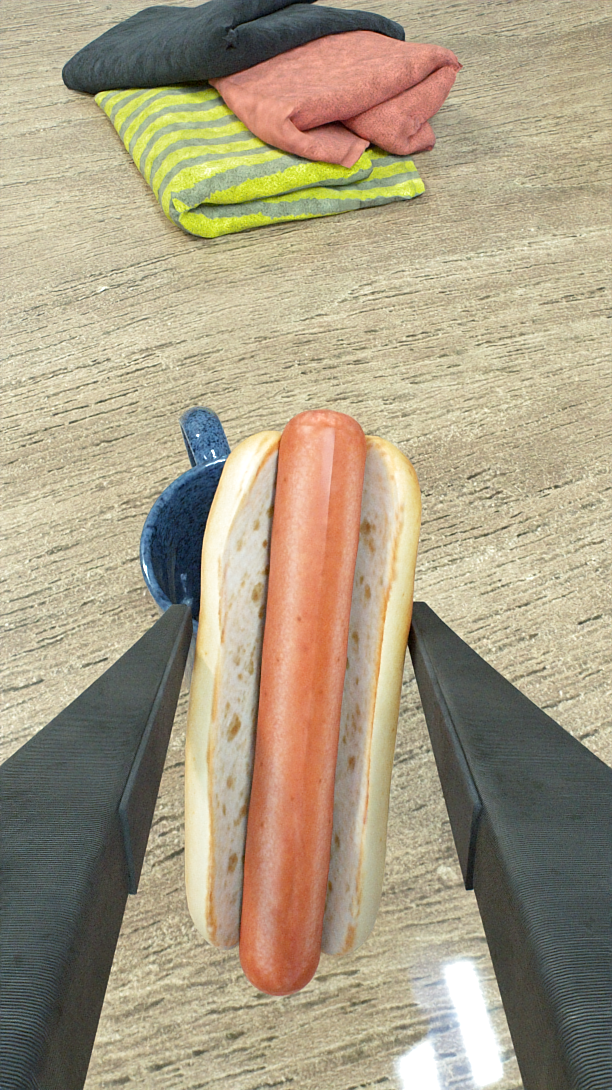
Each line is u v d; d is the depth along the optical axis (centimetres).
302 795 16.3
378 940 33.0
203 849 16.8
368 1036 31.2
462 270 54.1
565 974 8.5
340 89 54.4
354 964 32.5
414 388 48.7
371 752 16.7
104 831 10.9
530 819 10.9
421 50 55.9
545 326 51.0
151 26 65.7
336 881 17.4
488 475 45.1
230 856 17.3
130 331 52.0
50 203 59.4
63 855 10.3
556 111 63.4
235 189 54.1
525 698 14.1
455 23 71.0
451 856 34.6
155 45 59.0
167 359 50.6
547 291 52.7
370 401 48.2
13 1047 7.8
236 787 17.6
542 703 38.0
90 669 39.7
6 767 12.3
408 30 70.6
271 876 16.3
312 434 15.2
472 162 60.3
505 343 50.4
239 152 55.9
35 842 10.6
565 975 8.5
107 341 51.6
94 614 41.3
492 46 68.8
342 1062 30.8
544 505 43.9
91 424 48.0
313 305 52.7
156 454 46.7
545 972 8.6
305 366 49.9
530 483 44.7
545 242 55.3
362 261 54.9
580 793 11.4
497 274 53.7
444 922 33.2
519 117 63.2
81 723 13.5
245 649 17.4
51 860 10.2
